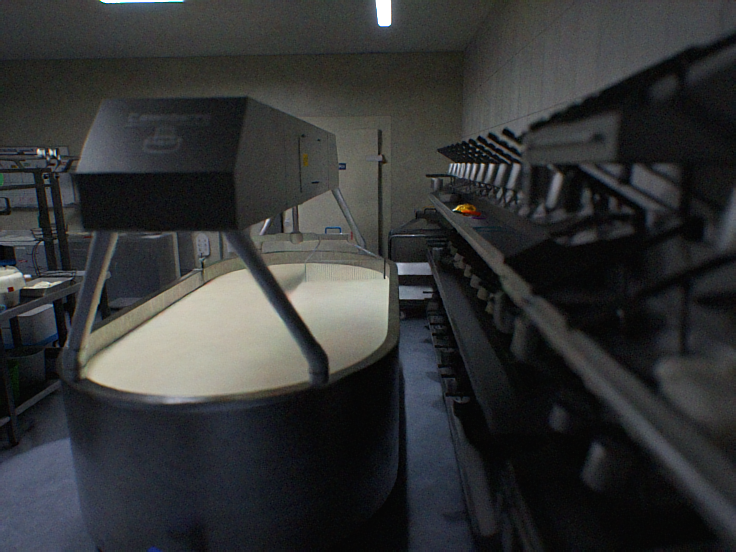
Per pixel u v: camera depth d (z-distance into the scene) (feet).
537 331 6.229
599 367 2.876
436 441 10.449
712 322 3.503
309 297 12.046
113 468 6.404
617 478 3.693
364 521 7.465
